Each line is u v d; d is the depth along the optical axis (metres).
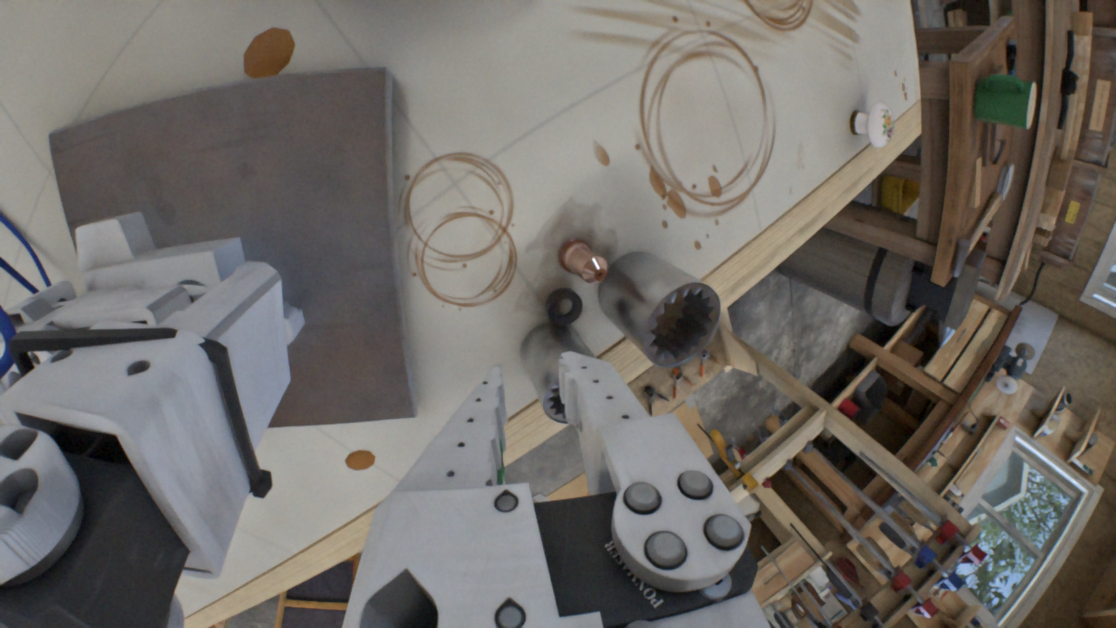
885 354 1.701
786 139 0.173
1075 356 0.949
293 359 0.143
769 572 1.344
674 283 0.143
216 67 0.084
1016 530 0.870
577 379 0.104
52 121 0.057
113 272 0.079
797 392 1.013
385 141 0.114
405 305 0.159
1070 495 0.692
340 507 0.212
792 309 1.527
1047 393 1.046
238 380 0.071
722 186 0.177
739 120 0.159
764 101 0.157
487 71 0.120
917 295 0.733
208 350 0.054
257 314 0.081
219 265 0.097
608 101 0.139
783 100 0.159
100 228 0.074
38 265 0.072
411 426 0.195
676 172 0.165
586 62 0.128
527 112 0.133
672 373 1.370
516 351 0.191
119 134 0.072
